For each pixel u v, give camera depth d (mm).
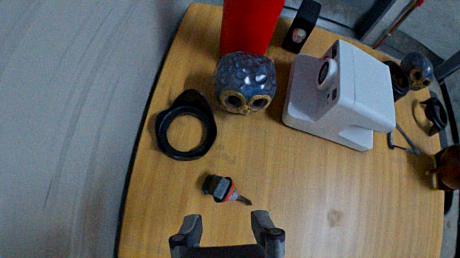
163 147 246
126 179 262
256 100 219
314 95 256
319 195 252
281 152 266
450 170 213
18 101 77
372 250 231
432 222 249
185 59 298
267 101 223
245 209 240
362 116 201
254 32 219
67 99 124
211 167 252
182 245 103
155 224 224
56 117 115
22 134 83
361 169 269
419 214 253
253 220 134
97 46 146
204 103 246
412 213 253
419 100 334
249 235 230
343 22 1379
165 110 251
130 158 269
